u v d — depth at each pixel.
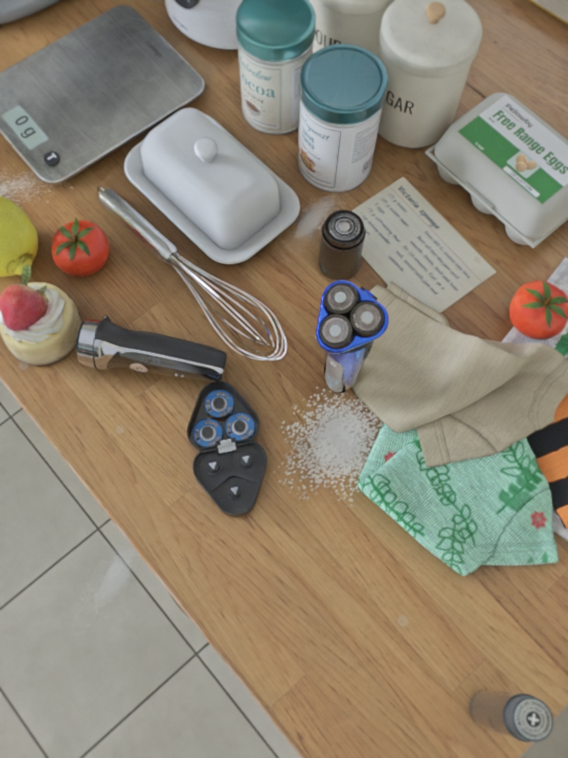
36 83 0.849
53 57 0.863
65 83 0.849
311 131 0.745
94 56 0.863
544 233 0.754
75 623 1.521
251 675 0.641
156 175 0.787
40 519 1.597
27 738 1.445
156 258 0.788
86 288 0.775
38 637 1.511
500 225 0.803
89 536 1.586
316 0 0.777
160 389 0.735
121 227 0.801
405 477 0.687
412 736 0.624
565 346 0.748
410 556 0.677
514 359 0.685
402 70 0.738
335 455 0.711
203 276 0.780
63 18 0.908
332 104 0.702
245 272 0.782
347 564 0.674
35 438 1.662
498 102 0.774
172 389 0.735
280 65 0.747
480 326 0.760
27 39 0.896
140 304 0.768
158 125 0.850
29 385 0.736
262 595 0.665
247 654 0.647
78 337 0.689
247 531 0.685
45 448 1.653
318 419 0.724
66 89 0.846
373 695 0.635
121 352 0.696
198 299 0.739
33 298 0.700
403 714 0.630
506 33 0.900
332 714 0.630
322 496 0.697
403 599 0.663
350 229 0.722
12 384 0.737
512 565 0.674
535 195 0.733
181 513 0.691
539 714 0.517
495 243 0.795
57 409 0.727
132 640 1.509
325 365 0.694
